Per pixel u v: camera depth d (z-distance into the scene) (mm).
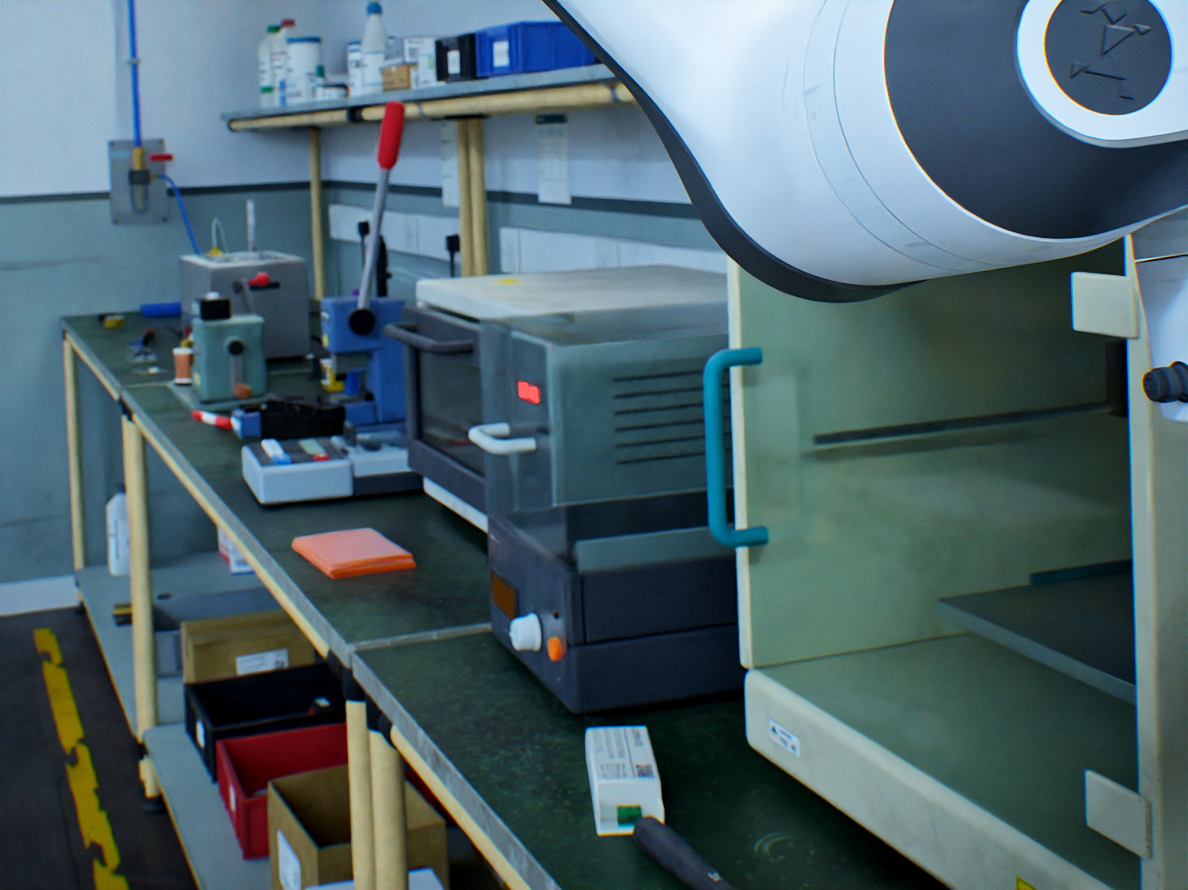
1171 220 436
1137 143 381
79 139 4292
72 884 2682
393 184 3932
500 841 1042
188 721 2865
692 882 925
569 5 500
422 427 1900
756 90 472
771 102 460
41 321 4269
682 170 522
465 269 3222
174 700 3199
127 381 3039
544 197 2981
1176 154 385
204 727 2725
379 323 2383
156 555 4381
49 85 4264
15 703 3568
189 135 4388
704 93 500
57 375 4286
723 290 1676
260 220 4456
